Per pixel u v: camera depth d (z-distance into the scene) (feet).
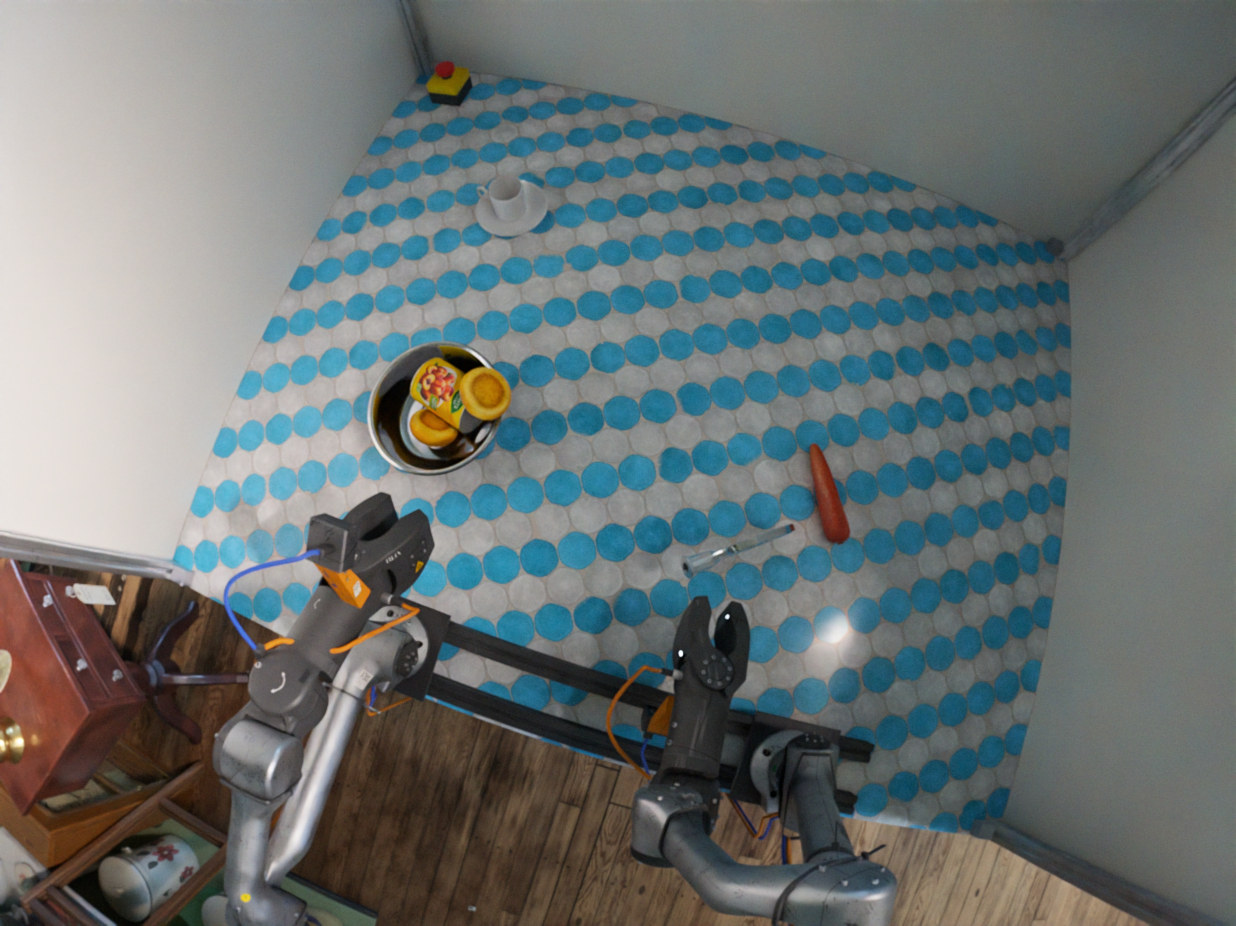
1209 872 1.136
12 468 1.608
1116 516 2.392
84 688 2.800
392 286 3.134
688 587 2.753
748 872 1.155
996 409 2.996
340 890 4.434
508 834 4.648
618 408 2.965
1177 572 1.879
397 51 3.215
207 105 2.023
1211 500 1.771
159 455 2.481
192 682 4.364
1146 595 2.035
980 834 2.344
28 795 2.443
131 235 1.914
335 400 2.965
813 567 2.779
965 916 4.362
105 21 1.324
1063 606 2.622
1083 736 2.126
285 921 1.439
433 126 3.442
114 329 1.989
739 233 3.235
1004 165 2.905
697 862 1.292
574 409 2.962
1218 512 1.716
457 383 2.714
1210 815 1.258
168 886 3.787
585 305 3.105
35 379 1.640
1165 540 2.004
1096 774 1.942
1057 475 2.904
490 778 4.777
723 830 4.675
